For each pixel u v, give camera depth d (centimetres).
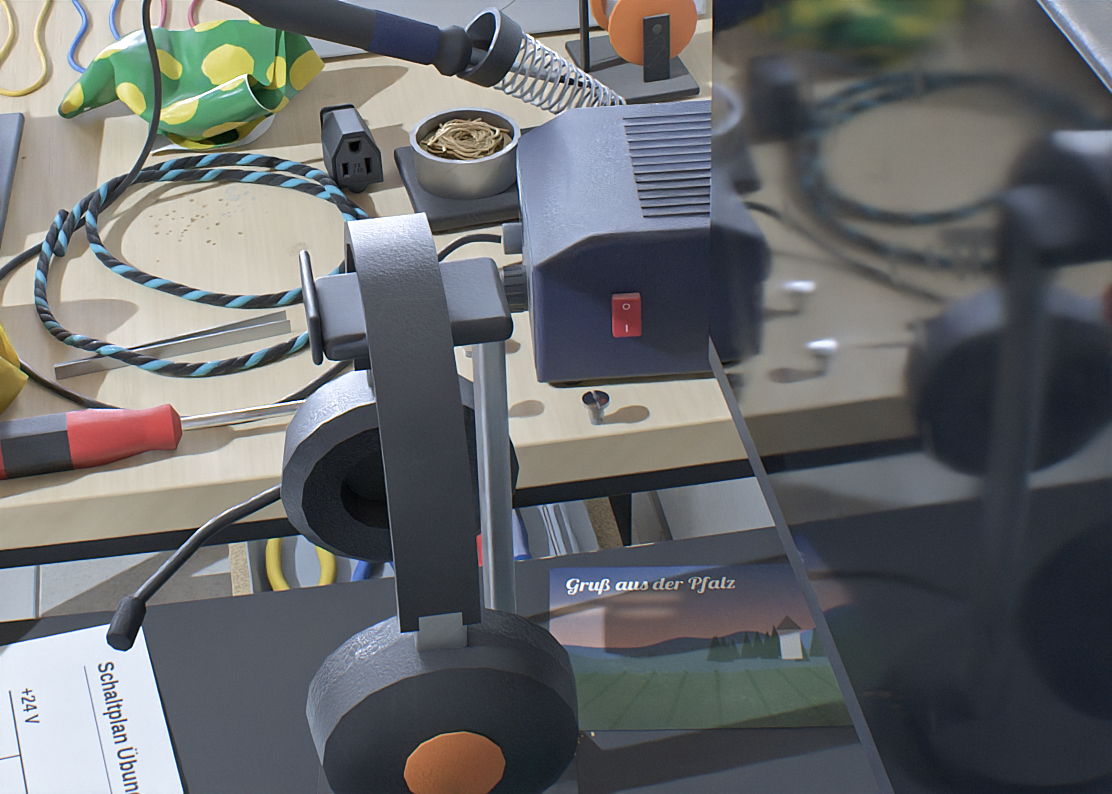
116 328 111.7
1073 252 47.8
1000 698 55.8
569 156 106.1
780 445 78.7
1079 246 47.4
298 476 88.2
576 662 96.3
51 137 129.3
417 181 118.9
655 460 101.7
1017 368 52.3
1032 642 52.9
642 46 126.2
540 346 102.5
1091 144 46.1
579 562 102.1
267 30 126.9
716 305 87.3
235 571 184.8
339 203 117.9
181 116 124.0
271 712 95.5
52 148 128.1
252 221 119.3
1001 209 52.4
